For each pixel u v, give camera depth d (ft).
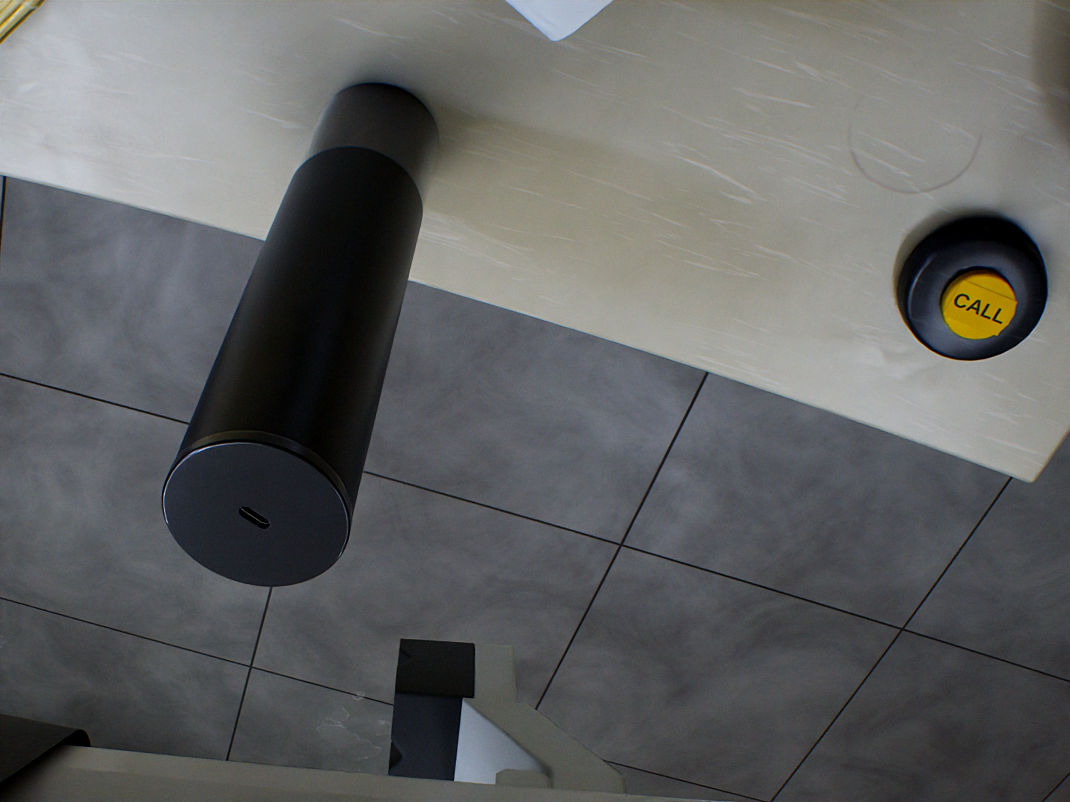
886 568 5.190
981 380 1.783
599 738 6.170
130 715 6.533
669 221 1.693
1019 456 1.864
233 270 4.642
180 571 5.763
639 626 5.619
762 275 1.728
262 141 1.691
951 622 5.343
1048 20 1.400
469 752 0.510
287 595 5.778
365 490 5.295
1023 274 1.605
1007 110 1.494
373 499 5.322
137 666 6.258
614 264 1.752
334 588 5.708
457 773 0.522
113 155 1.731
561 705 6.042
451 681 0.521
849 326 1.761
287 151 1.698
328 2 1.540
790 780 6.207
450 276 1.804
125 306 4.810
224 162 1.721
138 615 6.002
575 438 4.967
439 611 5.720
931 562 5.131
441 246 1.772
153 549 5.690
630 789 6.410
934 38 1.448
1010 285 1.612
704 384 4.707
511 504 5.242
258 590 5.781
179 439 5.234
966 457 1.883
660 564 5.354
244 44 1.594
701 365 1.847
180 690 6.339
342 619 5.837
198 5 1.562
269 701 6.303
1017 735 5.774
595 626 5.655
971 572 5.134
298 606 5.817
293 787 0.393
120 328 4.884
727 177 1.634
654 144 1.617
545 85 1.582
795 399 1.864
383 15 1.544
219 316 4.791
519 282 1.795
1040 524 4.904
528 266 1.775
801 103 1.543
